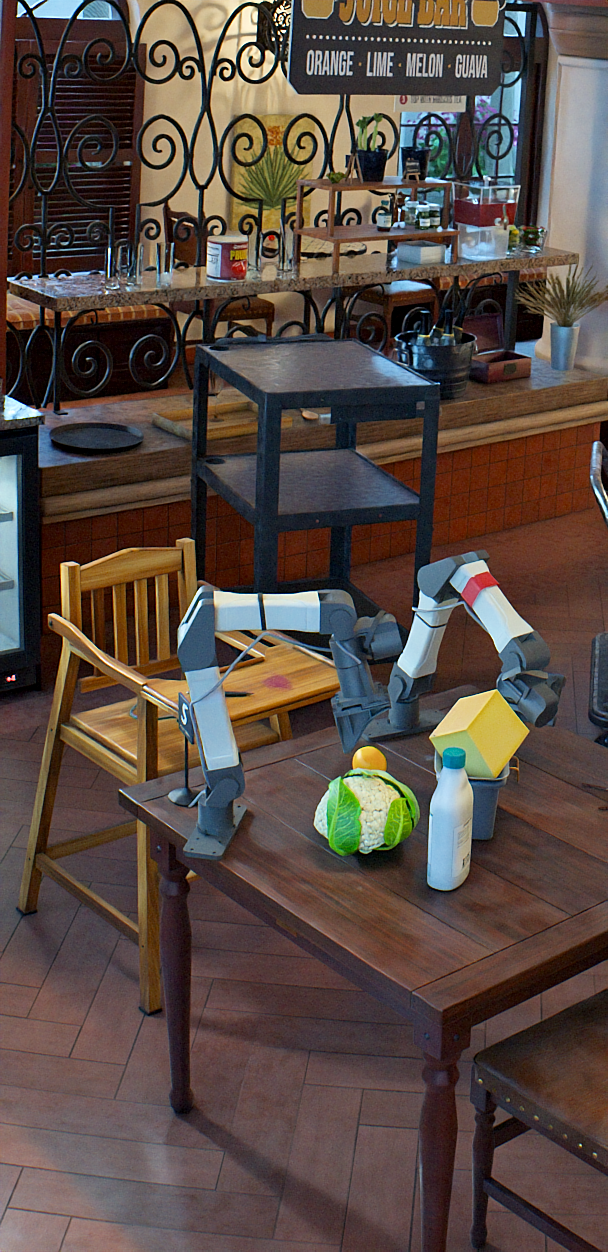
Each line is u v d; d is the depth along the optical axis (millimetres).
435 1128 2391
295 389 4859
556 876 2732
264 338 5427
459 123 7363
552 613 6026
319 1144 2900
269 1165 2815
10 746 4490
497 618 3064
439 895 2635
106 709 3630
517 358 7252
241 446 5869
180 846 2750
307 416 6218
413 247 6892
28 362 5888
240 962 3538
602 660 4879
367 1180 2804
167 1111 2942
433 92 6094
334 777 3040
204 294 6006
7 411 4785
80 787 4303
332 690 3403
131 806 2856
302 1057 3192
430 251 6906
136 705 3661
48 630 5351
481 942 2495
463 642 5675
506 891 2667
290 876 2648
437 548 6658
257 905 2695
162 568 3740
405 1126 2989
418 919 2550
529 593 6220
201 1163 2793
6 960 3400
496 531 6930
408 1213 2717
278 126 9724
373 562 6423
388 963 2407
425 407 5038
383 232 6759
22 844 3942
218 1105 2986
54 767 3578
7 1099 2896
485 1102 2584
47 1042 3114
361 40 5815
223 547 5877
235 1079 3083
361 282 6560
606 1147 2378
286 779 3010
